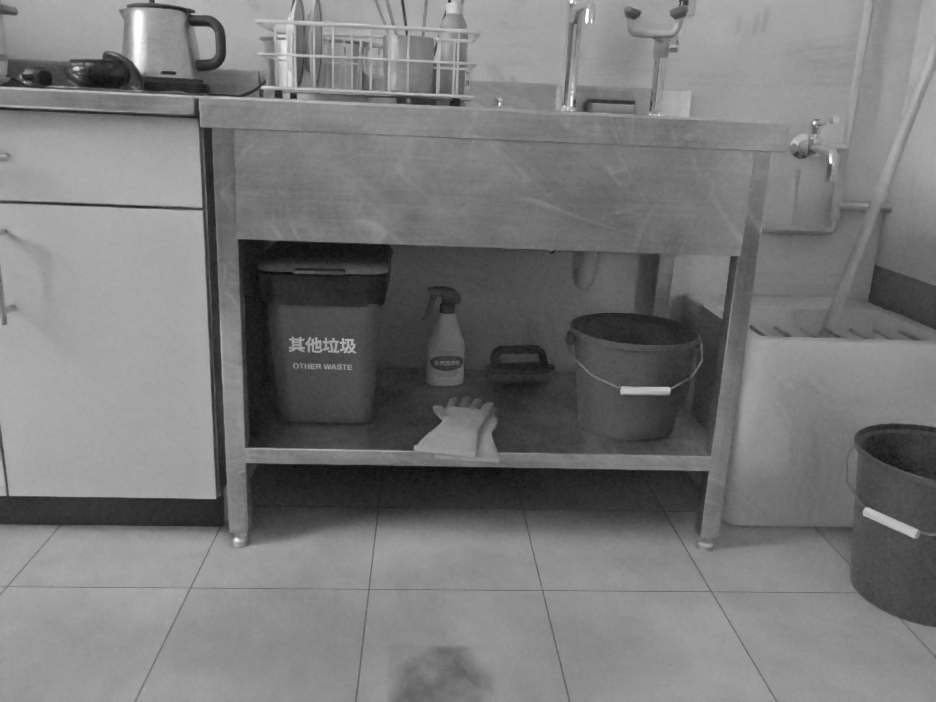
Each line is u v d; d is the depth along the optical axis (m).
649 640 1.297
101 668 1.178
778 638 1.317
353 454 1.472
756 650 1.284
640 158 1.338
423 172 1.325
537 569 1.485
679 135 1.325
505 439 1.548
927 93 1.787
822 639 1.319
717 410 1.488
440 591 1.404
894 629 1.354
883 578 1.387
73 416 1.432
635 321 1.711
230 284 1.375
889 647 1.306
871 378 1.593
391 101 1.789
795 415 1.607
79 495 1.474
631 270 1.948
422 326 1.958
